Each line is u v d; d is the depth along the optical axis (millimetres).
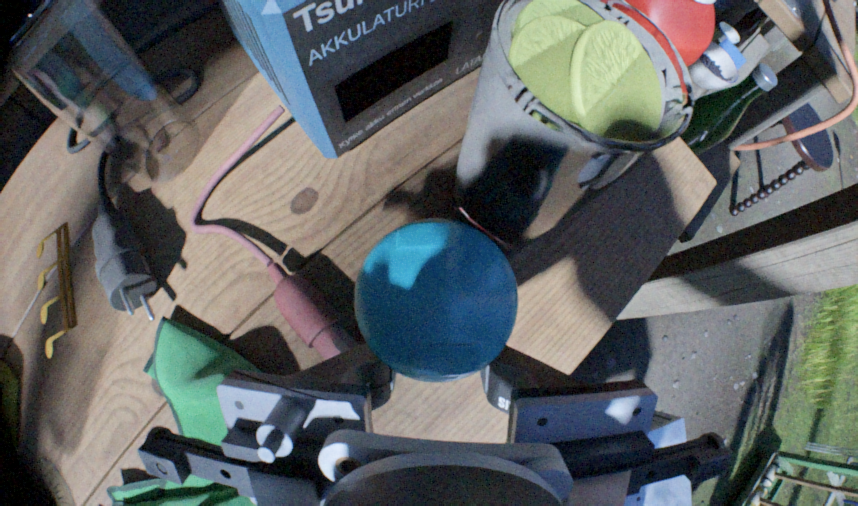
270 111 211
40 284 125
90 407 125
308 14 103
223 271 181
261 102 211
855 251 226
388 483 51
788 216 322
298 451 71
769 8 370
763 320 1264
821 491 1152
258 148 204
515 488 54
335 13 113
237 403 72
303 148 212
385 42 151
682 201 274
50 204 141
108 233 136
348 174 215
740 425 1124
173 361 145
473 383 203
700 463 84
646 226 259
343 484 54
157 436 61
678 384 1096
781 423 1173
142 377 147
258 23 105
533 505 52
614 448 87
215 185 190
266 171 202
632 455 86
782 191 1494
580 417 90
